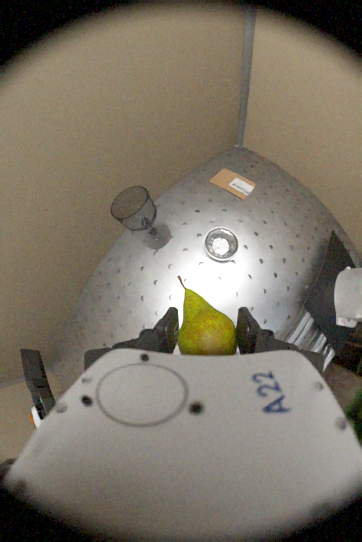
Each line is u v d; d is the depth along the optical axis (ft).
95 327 1.149
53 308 0.923
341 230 0.915
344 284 0.633
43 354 0.944
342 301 0.633
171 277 1.115
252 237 1.075
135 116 0.370
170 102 0.365
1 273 0.267
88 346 1.134
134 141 0.557
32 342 0.711
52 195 0.416
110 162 0.583
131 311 1.161
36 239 0.477
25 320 0.579
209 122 0.704
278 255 1.024
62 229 0.644
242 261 1.060
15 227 0.280
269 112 0.462
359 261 0.803
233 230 1.103
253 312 0.996
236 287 1.041
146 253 1.171
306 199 1.042
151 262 1.154
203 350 0.328
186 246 1.134
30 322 0.649
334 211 0.892
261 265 1.035
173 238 1.158
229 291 1.044
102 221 0.931
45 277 0.696
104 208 0.856
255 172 1.164
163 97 0.303
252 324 0.283
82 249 0.932
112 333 1.117
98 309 1.167
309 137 0.425
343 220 0.827
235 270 1.059
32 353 0.215
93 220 0.847
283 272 1.000
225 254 1.066
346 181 0.443
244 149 1.243
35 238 0.465
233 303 1.027
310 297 0.795
